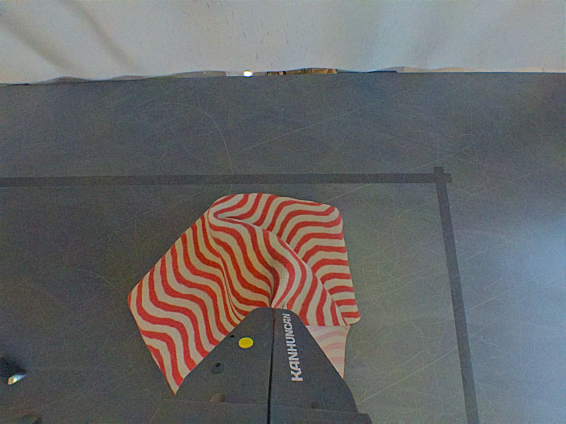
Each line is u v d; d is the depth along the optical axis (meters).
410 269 0.214
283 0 0.181
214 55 0.234
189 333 0.198
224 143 0.238
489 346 0.201
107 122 0.244
